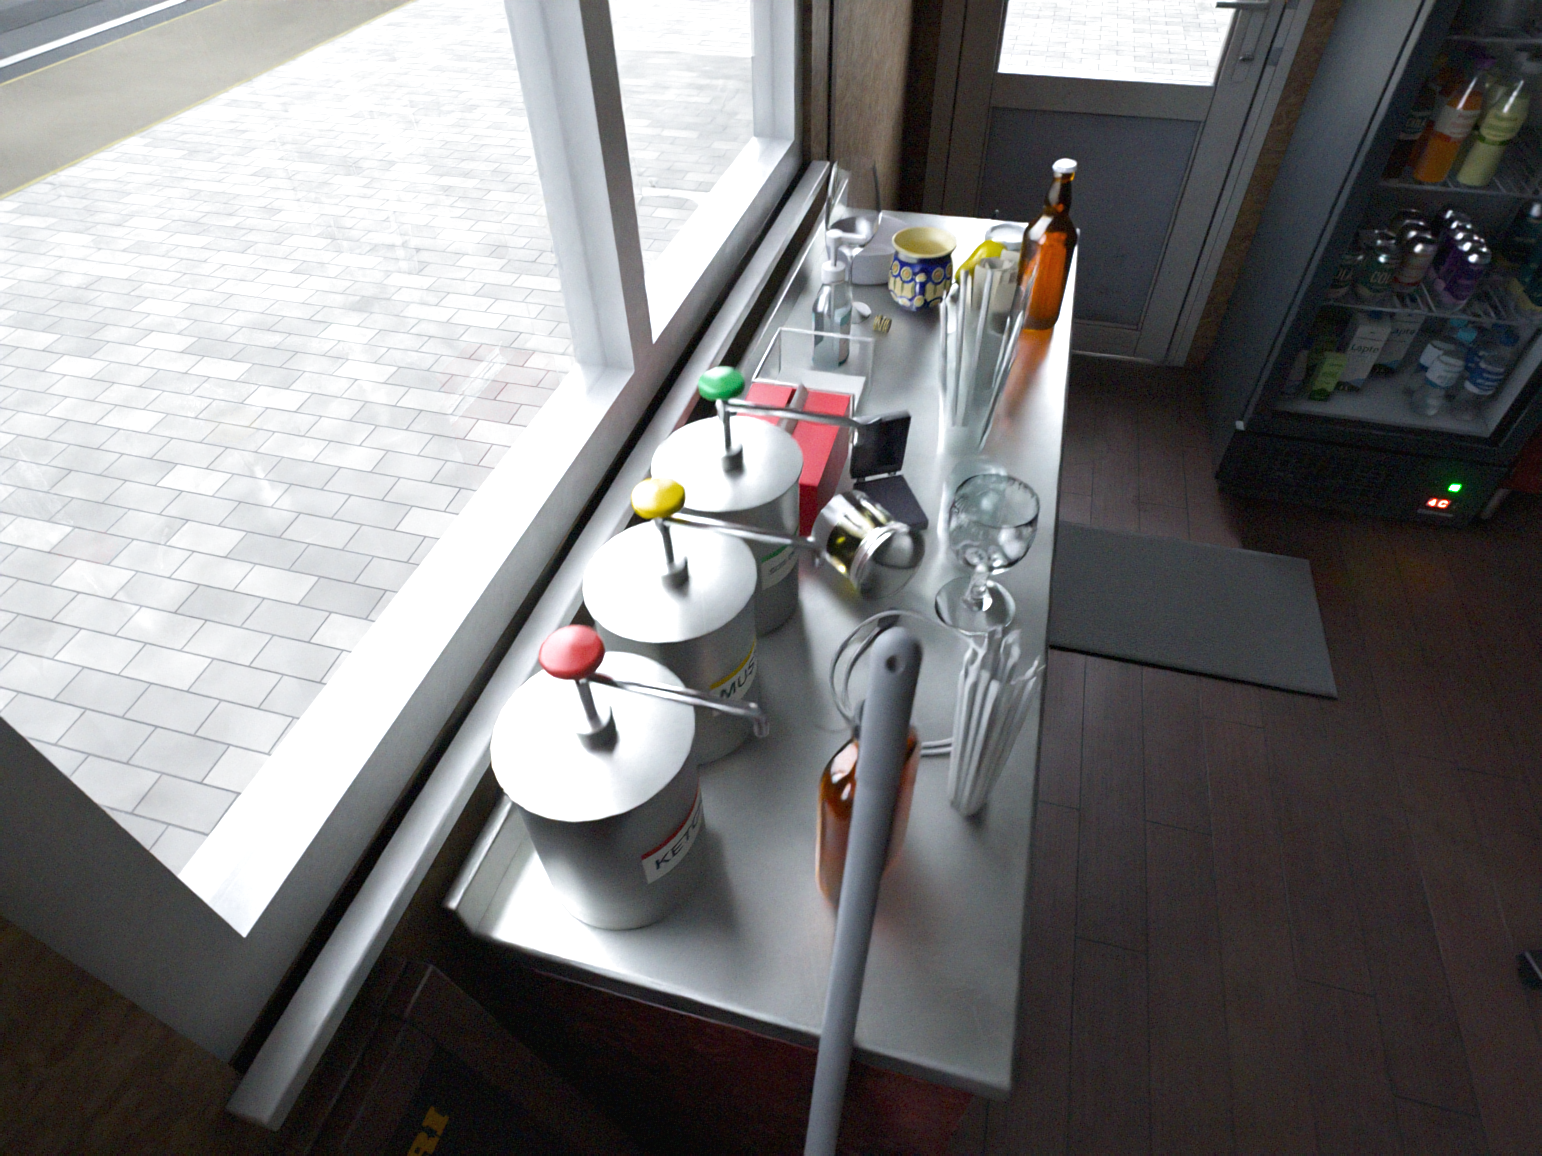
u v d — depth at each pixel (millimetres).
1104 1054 1467
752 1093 821
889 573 936
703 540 761
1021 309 1133
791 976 686
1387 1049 1465
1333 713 1932
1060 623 2117
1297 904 1638
